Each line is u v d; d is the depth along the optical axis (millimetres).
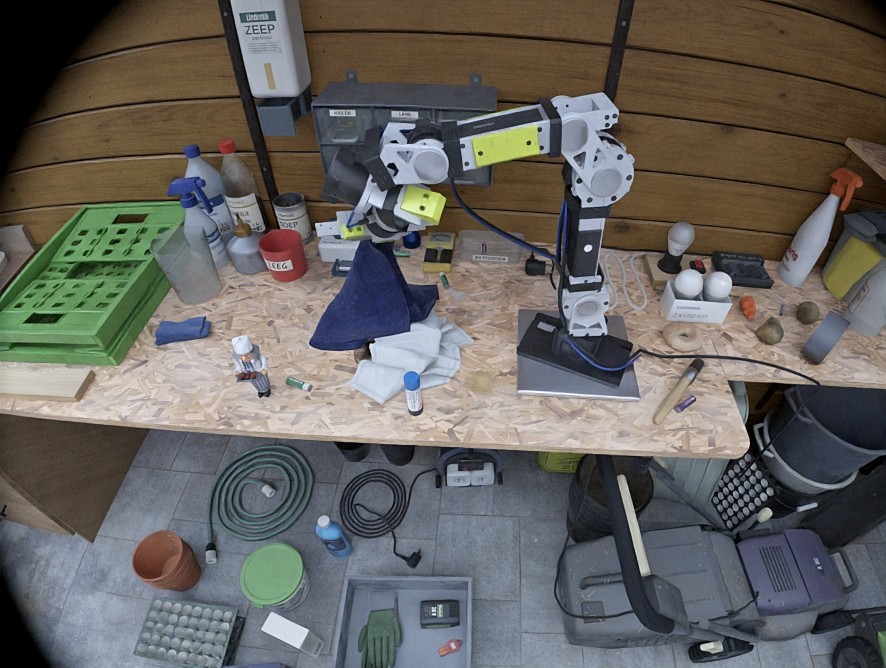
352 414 812
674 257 1079
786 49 835
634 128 984
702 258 1196
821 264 1231
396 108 960
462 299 1032
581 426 822
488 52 877
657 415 827
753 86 899
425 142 560
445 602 1432
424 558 1593
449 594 1503
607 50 867
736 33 824
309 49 869
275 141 1015
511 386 874
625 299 1064
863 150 901
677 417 847
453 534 1655
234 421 787
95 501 1536
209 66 882
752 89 904
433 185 1099
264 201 1137
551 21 831
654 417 828
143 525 1584
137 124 965
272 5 730
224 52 863
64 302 867
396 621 1401
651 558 1296
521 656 1405
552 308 1029
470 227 1184
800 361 965
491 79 917
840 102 903
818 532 1662
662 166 1048
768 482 1531
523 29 843
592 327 838
